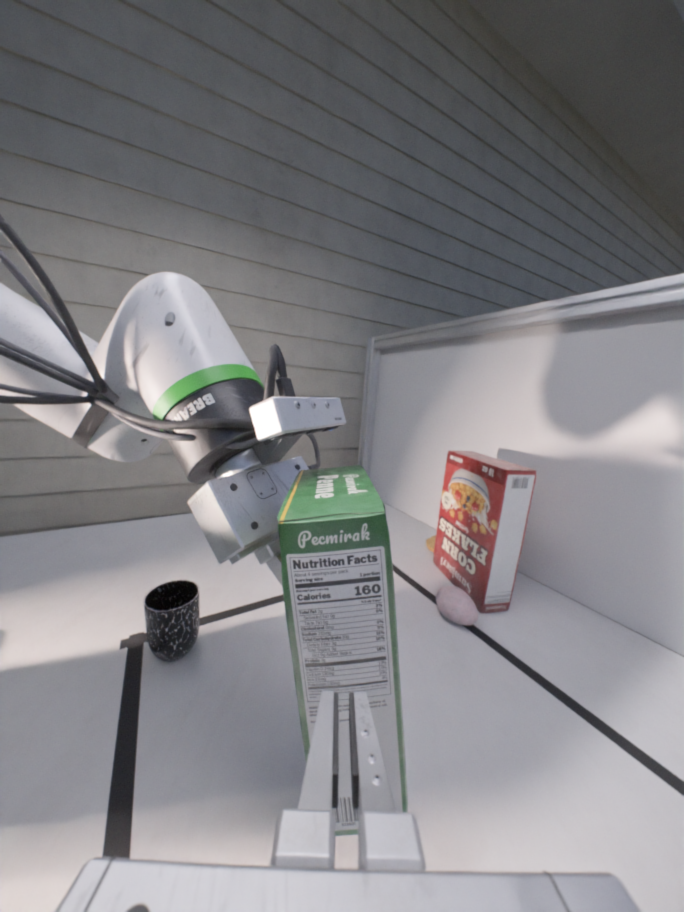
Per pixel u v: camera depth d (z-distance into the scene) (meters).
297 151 1.065
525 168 1.585
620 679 0.457
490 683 0.440
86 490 0.978
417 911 0.058
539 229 1.728
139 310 0.255
